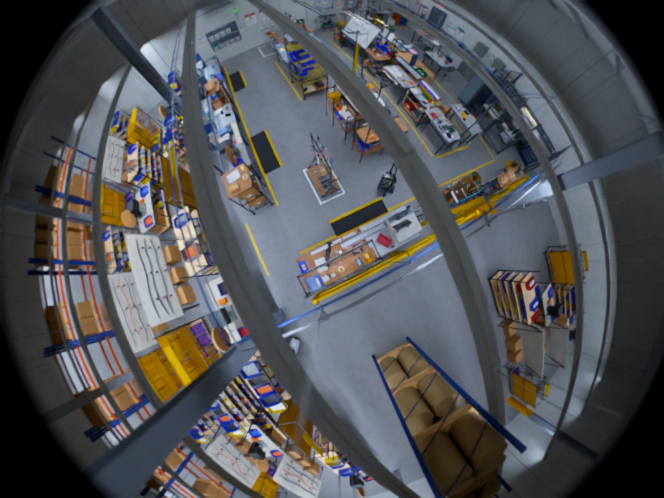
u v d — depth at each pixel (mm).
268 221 4899
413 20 2016
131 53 979
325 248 4059
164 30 2212
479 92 4434
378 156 5146
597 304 3131
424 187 1594
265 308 1534
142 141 4200
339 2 4389
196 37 3501
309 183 5015
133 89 3530
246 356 2273
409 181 1662
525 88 3656
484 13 2444
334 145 5137
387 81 5464
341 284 4316
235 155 3746
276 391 3197
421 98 4460
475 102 5279
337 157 5105
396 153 1666
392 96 5392
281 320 4252
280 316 4327
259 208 4921
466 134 5373
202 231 3772
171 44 3043
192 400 1042
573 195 3864
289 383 1389
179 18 2167
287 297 4749
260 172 5009
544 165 1772
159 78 1982
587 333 3563
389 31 4022
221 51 4917
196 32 3269
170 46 3098
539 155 1783
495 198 4228
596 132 1730
